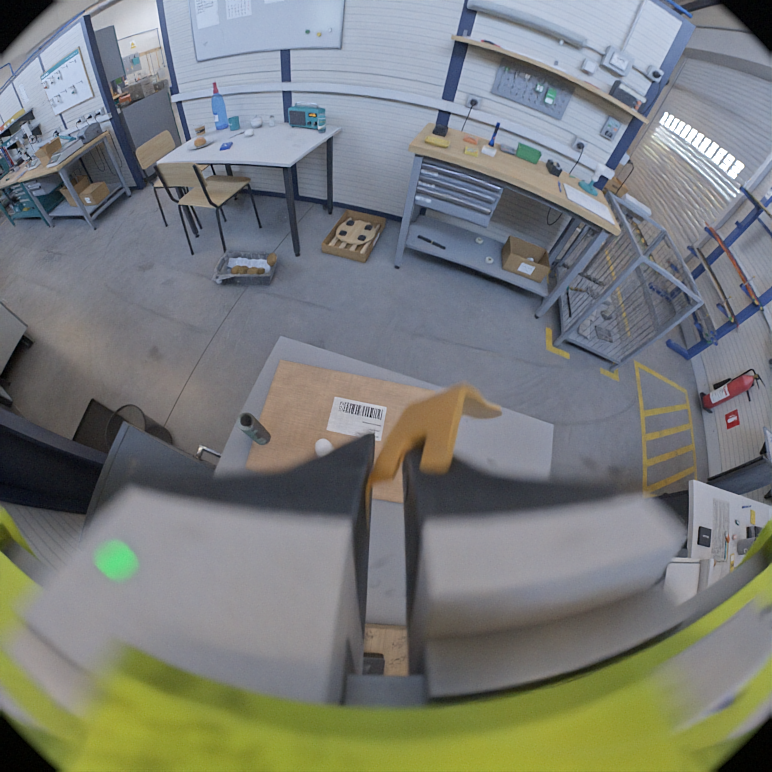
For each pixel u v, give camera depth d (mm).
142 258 1820
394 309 1818
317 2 762
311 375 425
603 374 1835
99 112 1260
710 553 631
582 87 896
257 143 1363
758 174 946
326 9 807
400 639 278
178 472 561
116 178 2117
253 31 917
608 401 1743
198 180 1265
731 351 1599
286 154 1296
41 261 1741
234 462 363
